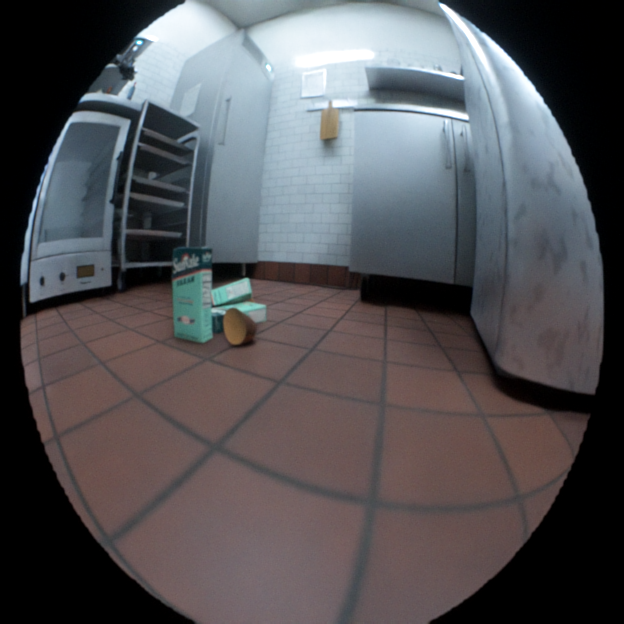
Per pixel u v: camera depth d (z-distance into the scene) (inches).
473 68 10.92
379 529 4.84
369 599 2.75
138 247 60.11
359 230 40.37
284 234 77.67
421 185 35.51
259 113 66.52
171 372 12.47
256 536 4.52
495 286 14.83
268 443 8.30
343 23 56.23
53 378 7.04
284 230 77.48
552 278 7.99
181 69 53.06
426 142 33.73
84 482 3.34
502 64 5.77
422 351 19.44
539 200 7.93
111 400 8.25
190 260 16.94
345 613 2.42
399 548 4.11
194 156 48.79
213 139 50.69
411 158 35.26
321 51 62.33
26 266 10.14
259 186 75.37
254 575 3.37
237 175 62.82
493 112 9.79
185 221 56.56
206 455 7.10
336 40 59.39
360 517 5.31
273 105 72.15
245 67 52.43
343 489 6.38
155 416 8.37
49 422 4.01
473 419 9.40
